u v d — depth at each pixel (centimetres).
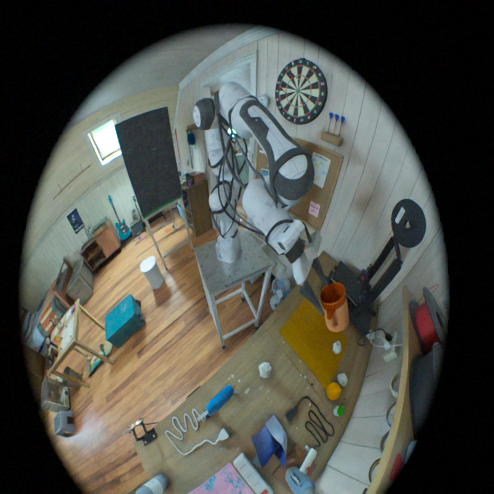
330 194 71.0
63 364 110.2
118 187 187.9
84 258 175.2
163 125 86.1
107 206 189.5
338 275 71.1
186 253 218.6
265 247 150.4
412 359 12.5
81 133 54.8
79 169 92.3
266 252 165.8
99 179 146.3
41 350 95.5
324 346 59.4
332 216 79.0
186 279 190.2
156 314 162.8
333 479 24.0
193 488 31.7
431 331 10.4
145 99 90.3
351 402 43.6
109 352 131.1
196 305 168.5
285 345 61.5
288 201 27.2
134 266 212.5
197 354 138.6
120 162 159.1
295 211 104.0
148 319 159.2
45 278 116.9
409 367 12.1
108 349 132.7
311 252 27.1
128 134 68.7
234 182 55.6
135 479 66.3
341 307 29.8
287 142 18.4
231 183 52.9
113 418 94.5
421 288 26.0
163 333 150.0
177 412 47.6
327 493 21.1
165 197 138.8
